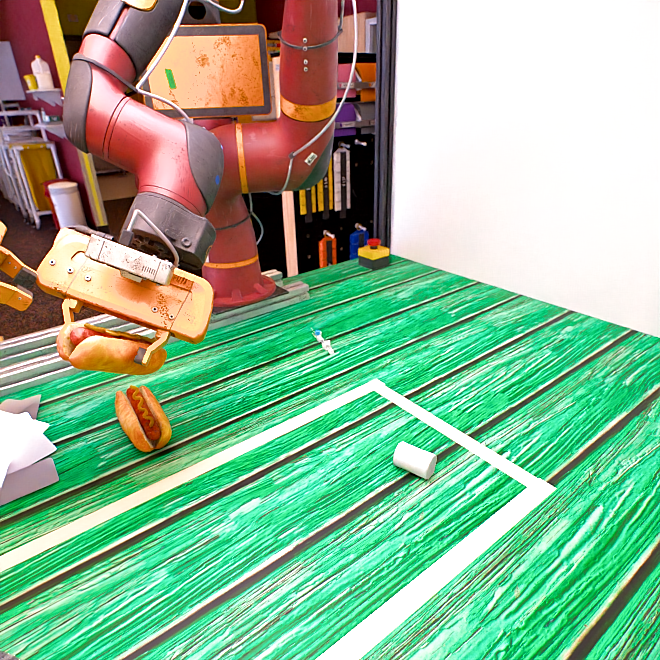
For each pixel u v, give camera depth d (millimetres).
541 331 1035
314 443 727
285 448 719
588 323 1062
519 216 1162
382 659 447
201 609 496
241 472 676
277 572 532
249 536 577
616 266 1017
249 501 627
